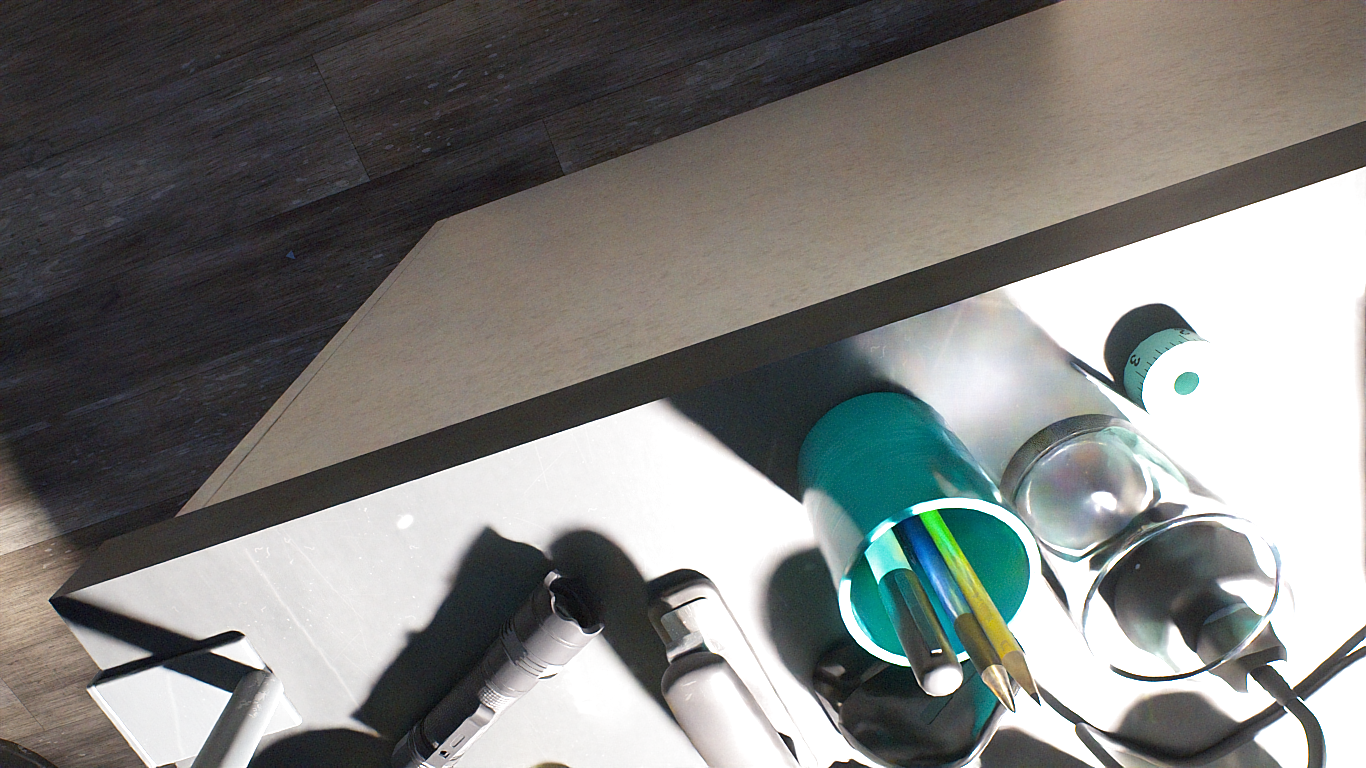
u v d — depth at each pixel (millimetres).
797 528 419
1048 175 523
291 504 422
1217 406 404
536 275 721
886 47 1204
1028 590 323
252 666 430
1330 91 492
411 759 432
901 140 722
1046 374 393
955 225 498
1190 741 490
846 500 334
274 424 592
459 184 1250
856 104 932
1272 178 383
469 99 1205
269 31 1158
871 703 423
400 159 1232
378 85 1192
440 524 409
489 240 929
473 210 1158
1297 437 413
